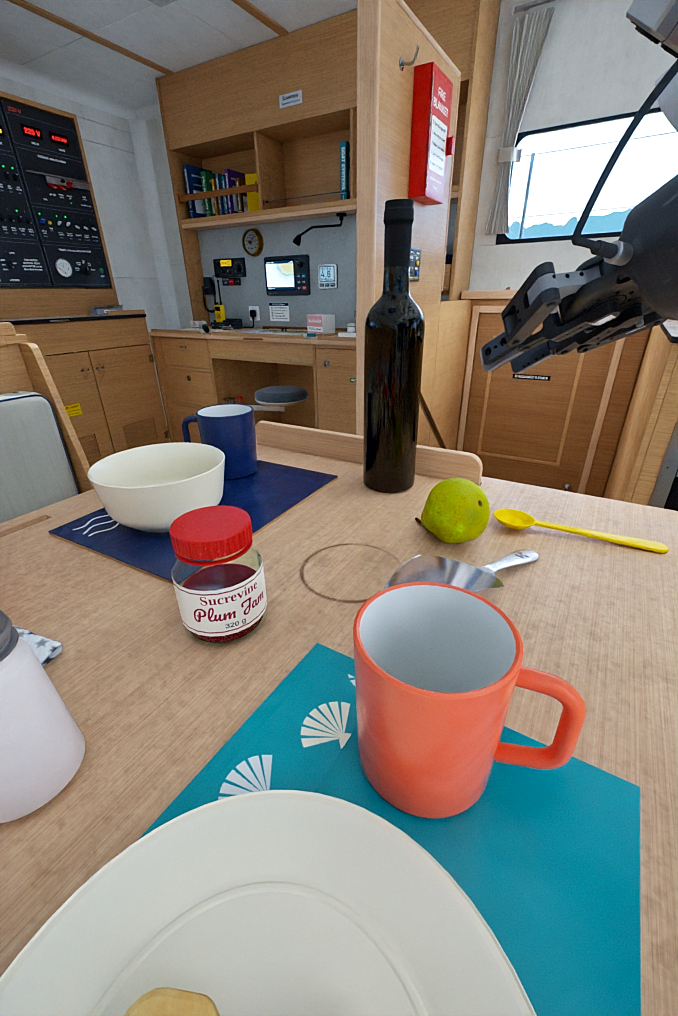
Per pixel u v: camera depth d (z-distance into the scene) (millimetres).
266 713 279
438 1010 159
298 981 167
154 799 238
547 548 460
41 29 1932
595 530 493
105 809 234
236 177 2497
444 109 1291
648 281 248
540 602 381
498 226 2025
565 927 185
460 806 218
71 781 248
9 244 2152
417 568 363
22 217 2174
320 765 248
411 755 199
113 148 2719
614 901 193
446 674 267
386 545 470
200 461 557
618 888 197
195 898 190
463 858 207
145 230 2999
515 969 174
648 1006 169
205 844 202
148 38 2001
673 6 219
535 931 184
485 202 2045
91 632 356
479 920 173
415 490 598
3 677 207
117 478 523
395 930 178
